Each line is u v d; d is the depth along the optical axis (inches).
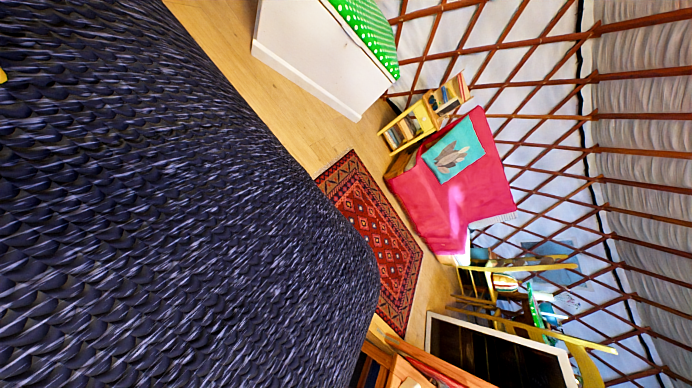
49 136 4.58
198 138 6.85
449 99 57.43
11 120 4.26
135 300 4.92
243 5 37.12
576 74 56.52
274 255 7.84
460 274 96.21
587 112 62.92
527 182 87.57
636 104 51.23
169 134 6.27
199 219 6.31
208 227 6.44
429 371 31.66
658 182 56.22
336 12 30.28
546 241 92.36
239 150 7.88
